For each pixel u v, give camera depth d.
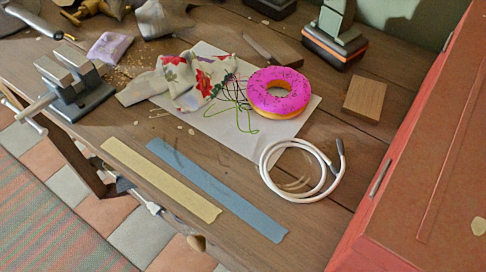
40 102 0.470
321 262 0.379
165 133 0.487
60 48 0.486
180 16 0.626
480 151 0.286
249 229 0.402
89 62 0.475
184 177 0.443
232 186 0.437
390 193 0.260
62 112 0.492
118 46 0.576
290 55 0.573
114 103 0.520
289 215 0.414
